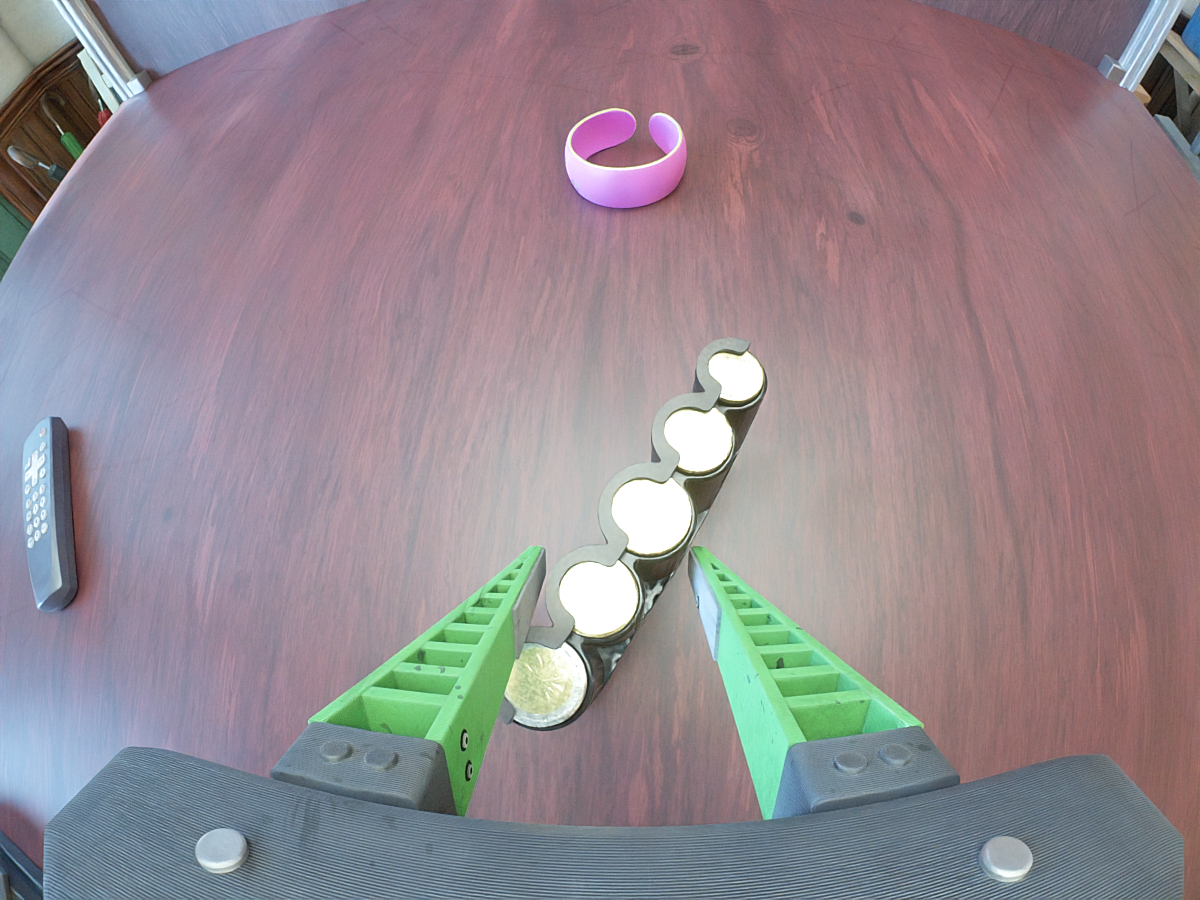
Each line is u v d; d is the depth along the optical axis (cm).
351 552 24.1
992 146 31.8
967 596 20.9
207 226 34.6
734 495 23.7
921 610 21.0
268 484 25.7
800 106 33.6
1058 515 21.7
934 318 26.2
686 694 20.8
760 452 24.3
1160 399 23.1
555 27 40.2
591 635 14.0
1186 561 19.4
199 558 24.5
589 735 20.5
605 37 38.8
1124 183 30.5
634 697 21.0
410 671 8.5
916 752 5.7
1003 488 22.5
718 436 15.8
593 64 37.0
